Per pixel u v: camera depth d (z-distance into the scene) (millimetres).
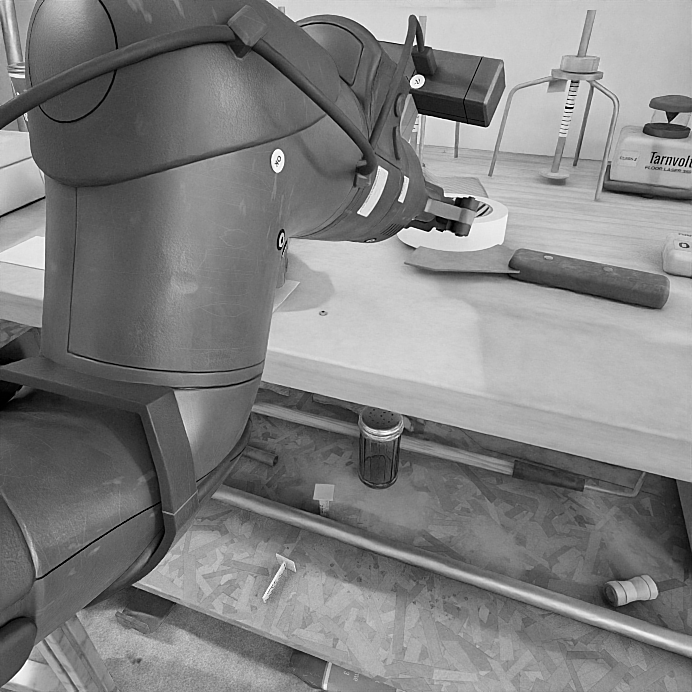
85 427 166
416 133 744
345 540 821
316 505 915
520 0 739
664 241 553
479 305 442
